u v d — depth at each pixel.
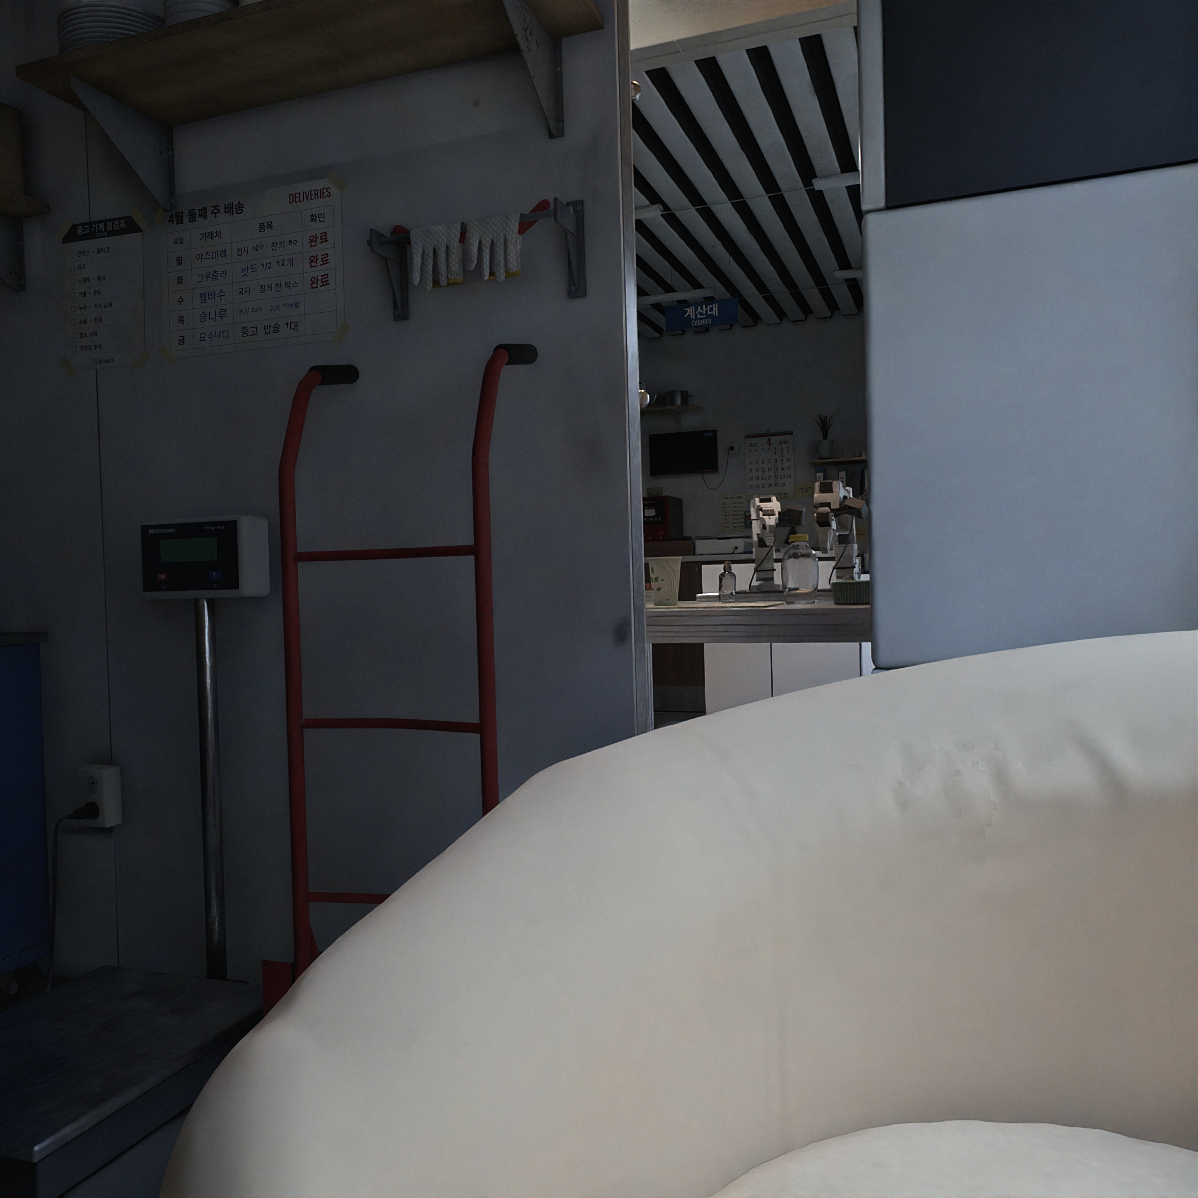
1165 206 1.088
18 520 2.172
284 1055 0.563
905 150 1.177
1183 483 1.089
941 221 1.165
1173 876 0.690
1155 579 1.100
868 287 1.197
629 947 0.632
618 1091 0.610
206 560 1.864
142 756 2.072
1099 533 1.118
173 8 1.745
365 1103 0.539
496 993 0.587
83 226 2.085
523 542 1.763
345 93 1.862
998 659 0.813
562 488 1.735
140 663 2.068
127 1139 1.465
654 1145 0.631
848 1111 0.724
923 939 0.731
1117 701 0.733
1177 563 1.093
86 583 2.111
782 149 4.680
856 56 3.858
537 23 1.647
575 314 1.718
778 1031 0.702
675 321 6.201
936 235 1.168
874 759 0.750
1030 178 1.132
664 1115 0.637
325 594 1.908
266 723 1.963
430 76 1.801
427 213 1.810
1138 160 1.095
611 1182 0.605
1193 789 0.683
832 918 0.719
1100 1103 0.714
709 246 6.034
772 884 0.700
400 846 1.867
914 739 0.757
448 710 1.824
